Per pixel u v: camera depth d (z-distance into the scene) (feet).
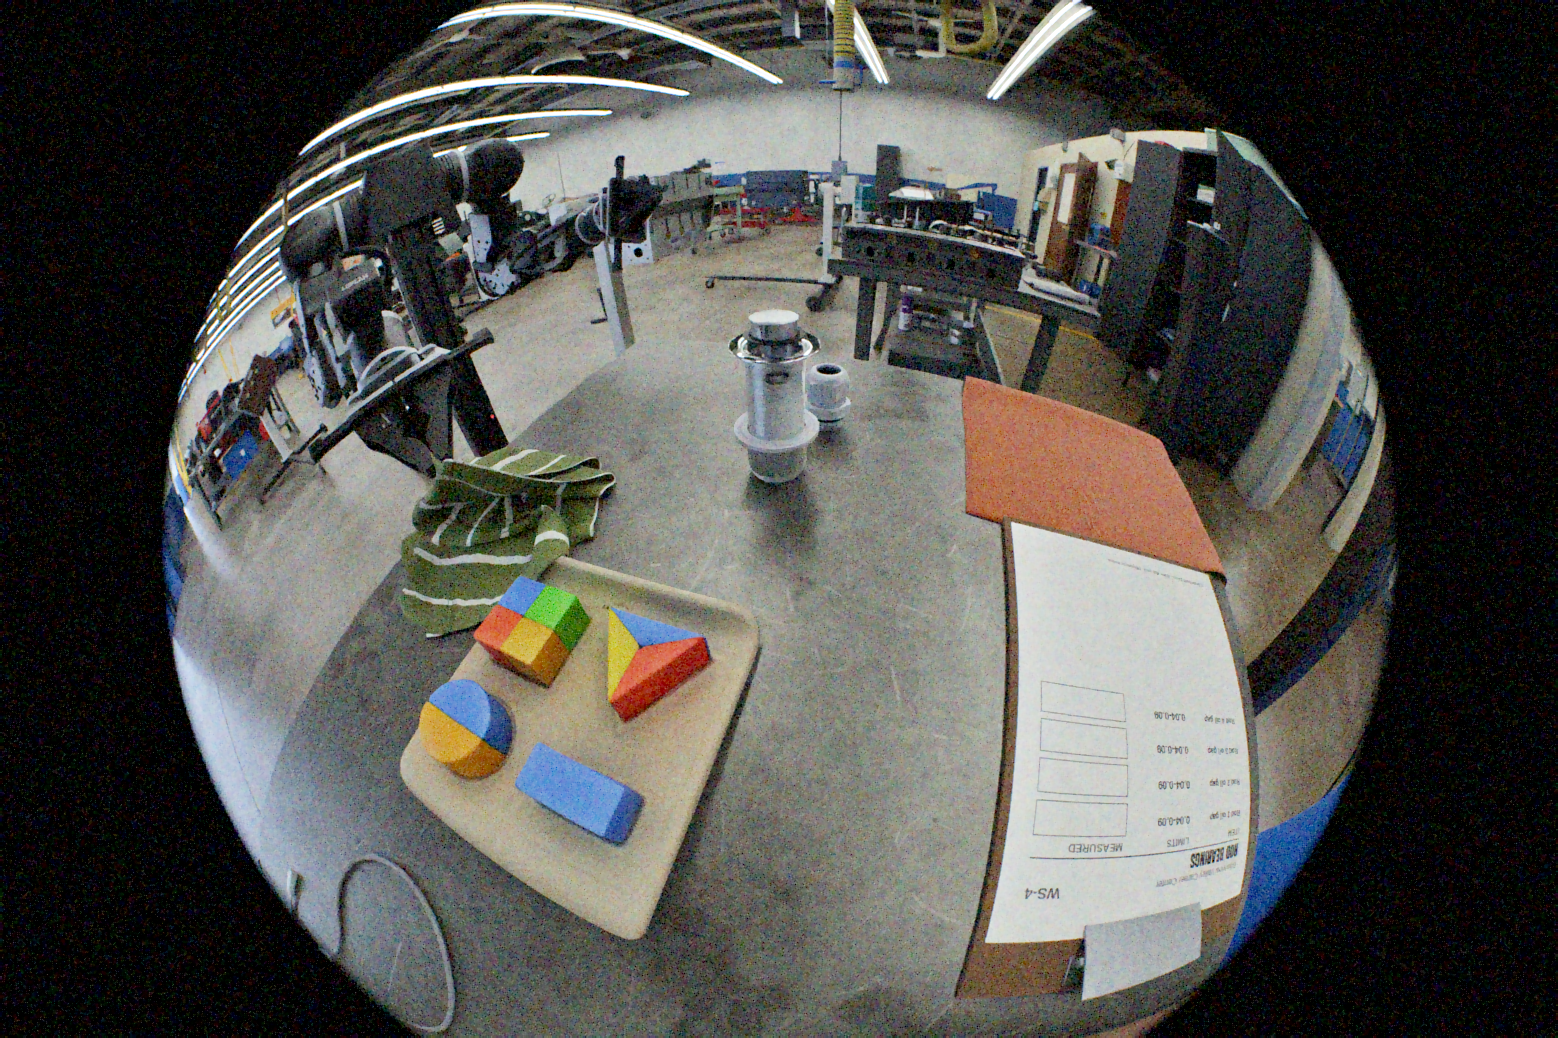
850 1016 0.341
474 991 0.284
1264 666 0.970
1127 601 0.790
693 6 7.217
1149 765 0.537
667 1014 0.338
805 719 0.687
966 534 0.963
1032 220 20.867
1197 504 5.006
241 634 3.217
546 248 1.529
